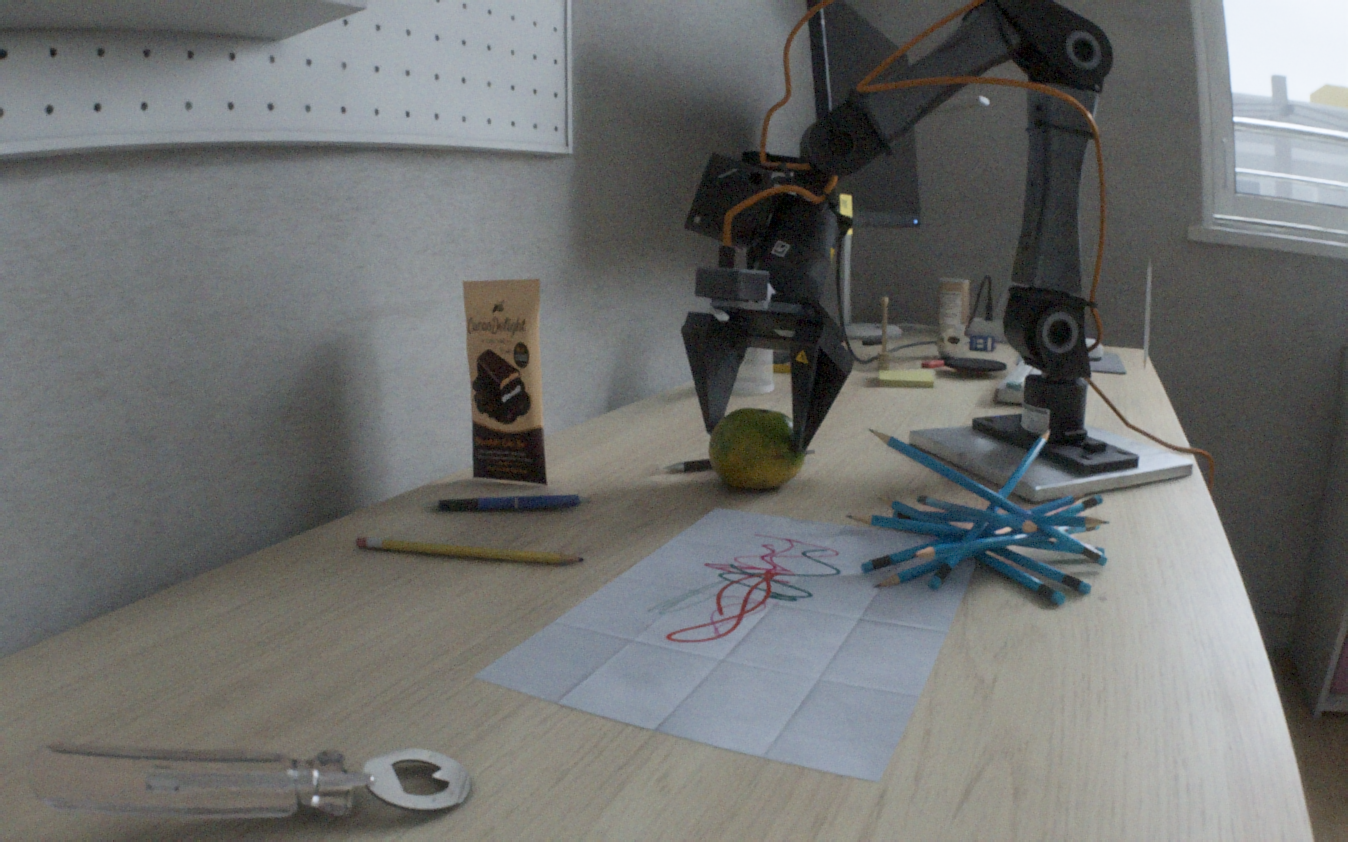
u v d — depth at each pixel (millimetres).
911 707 381
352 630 464
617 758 350
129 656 409
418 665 428
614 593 520
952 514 580
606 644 455
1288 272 1530
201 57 482
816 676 415
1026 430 771
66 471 455
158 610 472
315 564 561
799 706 388
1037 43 654
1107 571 518
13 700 342
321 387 666
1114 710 358
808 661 431
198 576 530
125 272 484
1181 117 1570
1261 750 302
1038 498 659
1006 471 702
